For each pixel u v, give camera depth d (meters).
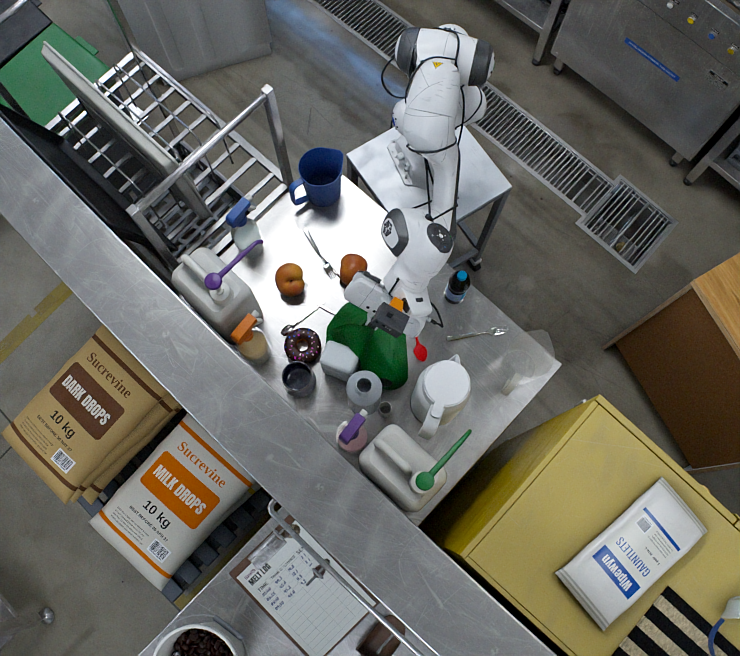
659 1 2.229
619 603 1.274
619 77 2.686
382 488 1.597
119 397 2.111
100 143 2.532
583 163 2.922
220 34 2.831
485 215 2.855
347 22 3.248
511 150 2.933
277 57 3.059
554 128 2.960
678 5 2.182
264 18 2.824
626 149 2.935
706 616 1.295
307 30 3.096
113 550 2.518
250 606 1.673
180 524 2.133
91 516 2.549
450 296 1.808
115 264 1.266
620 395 2.660
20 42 2.336
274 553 1.699
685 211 2.860
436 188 1.526
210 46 2.886
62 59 1.768
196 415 1.194
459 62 1.411
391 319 1.431
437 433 1.772
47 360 2.706
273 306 1.860
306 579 1.686
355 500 1.156
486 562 1.328
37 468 2.084
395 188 2.092
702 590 1.308
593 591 1.279
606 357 2.699
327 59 3.054
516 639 1.097
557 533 1.341
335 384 1.805
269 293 1.869
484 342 1.832
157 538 2.117
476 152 2.123
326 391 1.801
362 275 1.539
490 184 2.095
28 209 1.296
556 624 1.297
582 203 2.999
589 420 1.398
